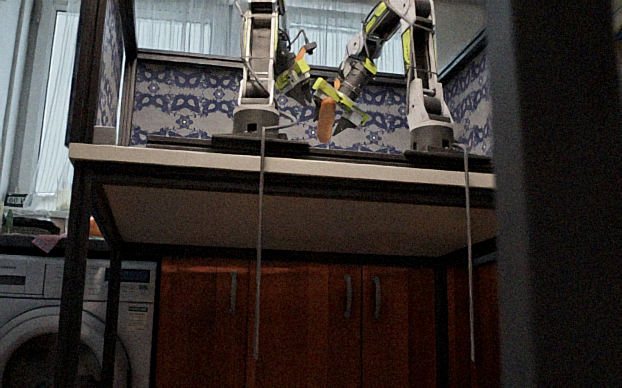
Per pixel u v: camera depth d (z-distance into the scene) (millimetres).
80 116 1231
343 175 1308
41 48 3113
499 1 264
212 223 1792
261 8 1517
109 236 1865
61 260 2201
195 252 2157
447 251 2197
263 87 1388
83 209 1203
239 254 2185
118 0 1900
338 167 1310
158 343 2231
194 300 2285
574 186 231
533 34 244
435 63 1543
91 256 2389
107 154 1225
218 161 1264
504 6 257
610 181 231
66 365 1143
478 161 1389
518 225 237
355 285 2393
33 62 3092
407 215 1648
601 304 221
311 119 2397
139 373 2161
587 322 219
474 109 2219
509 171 249
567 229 227
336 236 1953
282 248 2189
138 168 1240
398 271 2433
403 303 2408
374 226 1793
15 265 2168
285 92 1809
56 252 2312
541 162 233
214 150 1280
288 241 2053
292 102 2401
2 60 2800
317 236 1958
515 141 242
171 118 2296
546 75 240
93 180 1223
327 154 1326
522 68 241
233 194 1463
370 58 1780
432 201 1345
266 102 1372
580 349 217
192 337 2255
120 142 2194
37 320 2102
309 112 2402
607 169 232
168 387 2204
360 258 2271
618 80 240
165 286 2279
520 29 245
